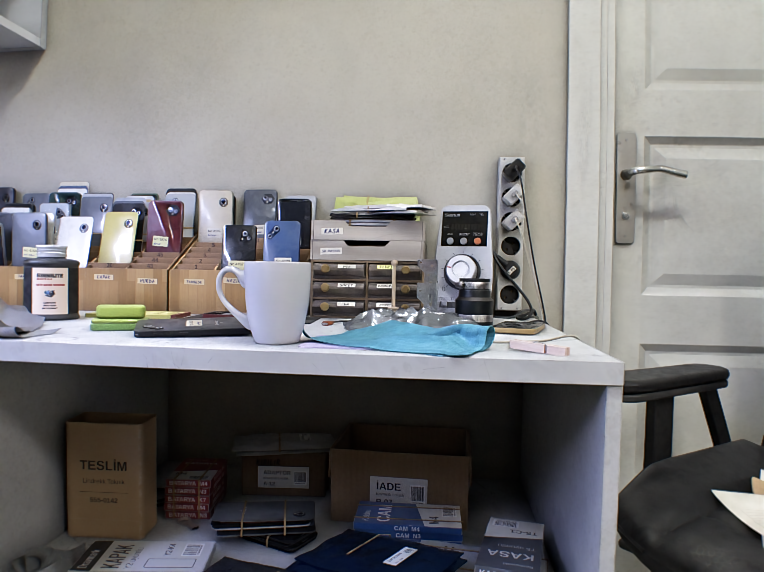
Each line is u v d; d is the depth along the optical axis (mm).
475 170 1262
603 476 632
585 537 695
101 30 1342
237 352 667
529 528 862
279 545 909
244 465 1133
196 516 1017
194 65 1320
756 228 1260
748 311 1262
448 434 1172
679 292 1281
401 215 1128
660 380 928
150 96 1333
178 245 1238
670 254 1280
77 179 1355
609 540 633
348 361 654
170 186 1332
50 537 912
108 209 1289
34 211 1294
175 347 675
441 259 1150
